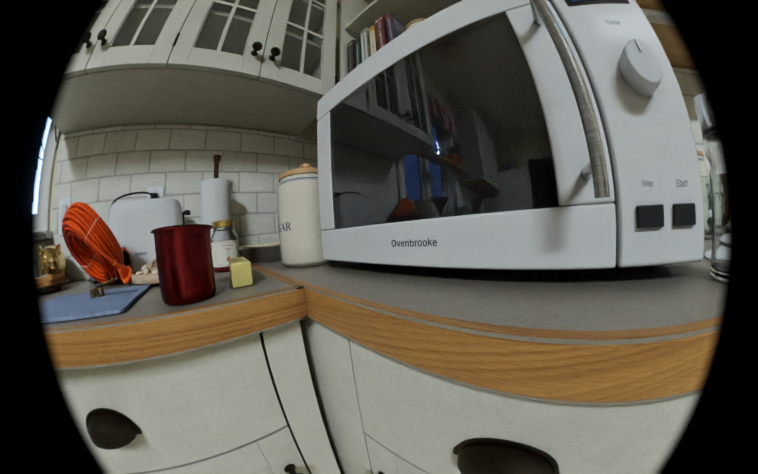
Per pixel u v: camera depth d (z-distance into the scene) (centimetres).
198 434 12.3
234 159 64.9
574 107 10.2
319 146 35.0
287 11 45.6
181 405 12.0
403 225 23.6
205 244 18.4
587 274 13.5
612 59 6.1
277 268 39.4
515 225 15.3
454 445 12.9
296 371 25.0
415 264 22.9
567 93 10.3
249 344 20.6
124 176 30.4
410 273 26.7
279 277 29.8
